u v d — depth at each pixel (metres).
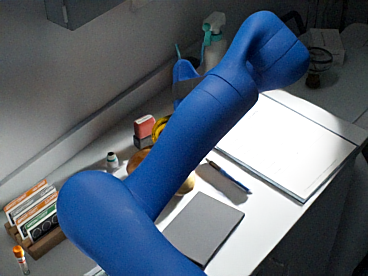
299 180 1.191
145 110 1.374
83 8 1.003
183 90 0.851
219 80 0.703
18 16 0.986
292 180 1.192
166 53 1.399
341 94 1.566
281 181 1.191
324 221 1.394
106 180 0.639
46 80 1.116
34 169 1.179
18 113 1.093
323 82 1.607
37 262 1.056
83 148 1.282
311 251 1.428
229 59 0.715
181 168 0.702
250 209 1.143
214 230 1.087
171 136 0.700
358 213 1.578
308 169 1.214
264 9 1.691
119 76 1.294
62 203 0.632
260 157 1.244
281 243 1.100
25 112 1.108
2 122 1.069
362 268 1.926
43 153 1.186
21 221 1.040
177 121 0.698
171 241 1.070
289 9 1.823
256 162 1.233
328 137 1.285
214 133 0.696
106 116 1.297
